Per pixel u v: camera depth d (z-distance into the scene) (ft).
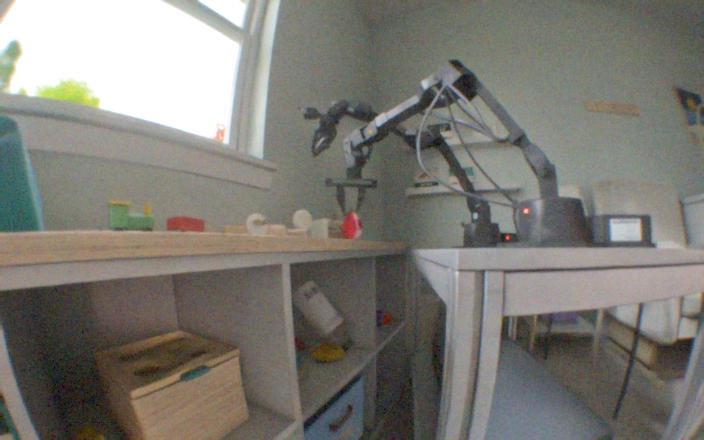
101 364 0.780
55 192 0.883
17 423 0.181
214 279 1.391
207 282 1.429
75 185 1.007
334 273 2.286
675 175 2.629
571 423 1.084
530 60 4.082
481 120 1.291
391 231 6.059
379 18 5.530
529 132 4.416
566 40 3.477
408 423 2.538
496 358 0.599
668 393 1.426
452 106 5.144
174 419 0.764
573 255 0.541
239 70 2.468
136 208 1.442
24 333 0.409
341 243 1.592
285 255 1.154
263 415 1.202
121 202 0.838
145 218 0.955
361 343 2.204
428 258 1.247
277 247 1.078
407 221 5.868
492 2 4.141
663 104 2.426
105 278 0.480
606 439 0.844
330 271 2.304
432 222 5.606
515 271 0.602
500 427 1.268
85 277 0.428
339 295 2.276
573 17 3.155
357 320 2.209
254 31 2.520
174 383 0.802
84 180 1.061
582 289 0.544
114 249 0.491
